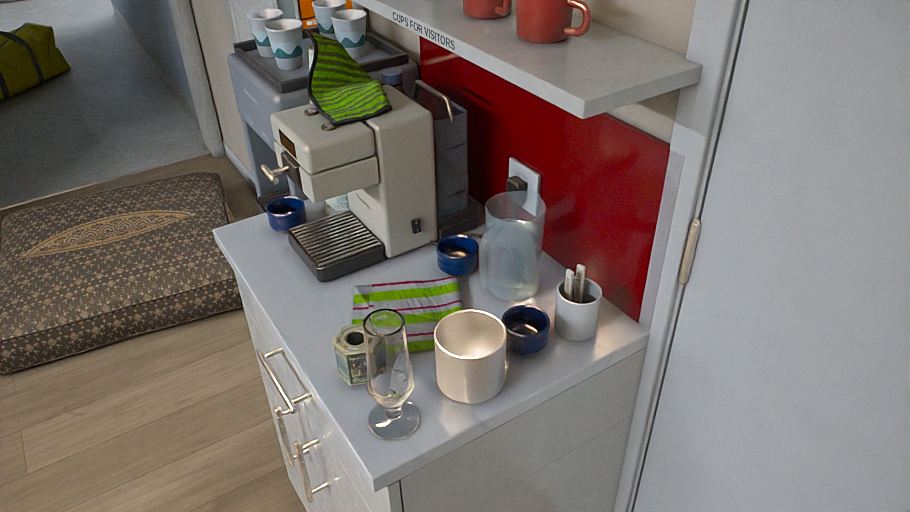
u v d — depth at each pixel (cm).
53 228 259.7
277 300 114.5
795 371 86.2
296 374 117.7
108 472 193.0
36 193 324.6
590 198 107.6
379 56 144.0
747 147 81.3
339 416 93.7
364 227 125.7
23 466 195.1
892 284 71.4
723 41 77.7
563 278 117.8
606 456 119.5
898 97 64.6
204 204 274.5
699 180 88.4
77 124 388.5
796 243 79.8
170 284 236.3
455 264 115.7
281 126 109.4
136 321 235.5
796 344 84.7
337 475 116.6
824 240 76.6
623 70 79.8
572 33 86.6
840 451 84.2
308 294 115.7
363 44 142.8
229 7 250.4
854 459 82.8
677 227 93.6
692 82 81.4
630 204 100.0
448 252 121.5
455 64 128.7
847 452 83.4
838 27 67.3
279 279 119.3
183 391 218.1
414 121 110.6
